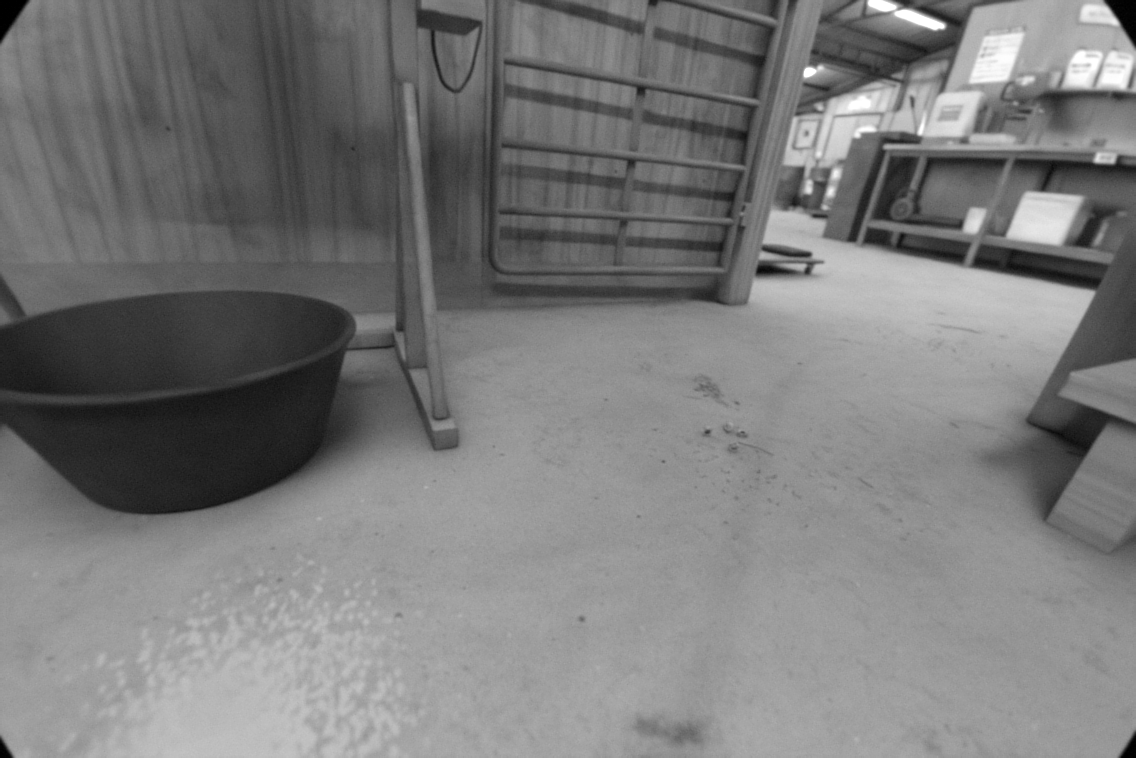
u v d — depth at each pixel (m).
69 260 1.112
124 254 1.150
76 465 0.539
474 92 1.323
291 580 0.536
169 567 0.537
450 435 0.798
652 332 1.505
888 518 0.736
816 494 0.778
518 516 0.668
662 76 1.527
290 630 0.481
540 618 0.520
